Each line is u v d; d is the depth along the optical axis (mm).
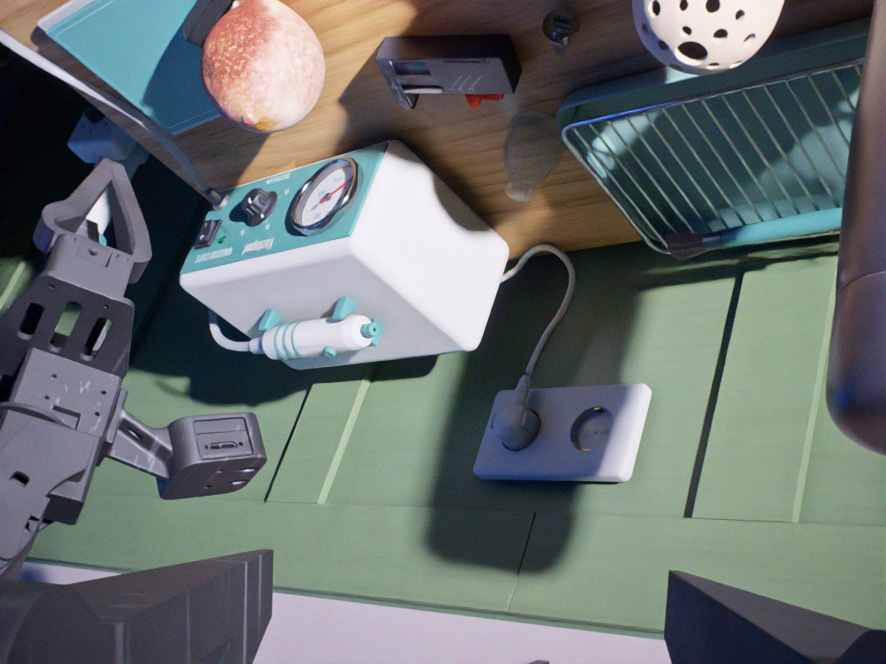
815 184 811
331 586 996
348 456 1095
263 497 1143
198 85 926
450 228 941
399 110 895
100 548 1260
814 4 676
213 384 1318
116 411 540
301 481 1104
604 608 809
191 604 132
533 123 857
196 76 916
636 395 884
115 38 905
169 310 1485
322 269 909
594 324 984
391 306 927
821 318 829
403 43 812
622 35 748
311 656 980
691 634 149
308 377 1207
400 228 898
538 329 1025
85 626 105
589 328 985
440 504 982
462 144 908
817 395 802
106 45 918
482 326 959
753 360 846
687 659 151
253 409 1239
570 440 901
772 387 823
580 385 955
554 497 907
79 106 2156
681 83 765
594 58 775
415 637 918
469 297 949
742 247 926
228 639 146
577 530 862
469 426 1012
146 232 555
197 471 547
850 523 739
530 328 1032
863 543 716
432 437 1035
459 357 1072
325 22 831
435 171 953
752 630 126
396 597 941
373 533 1000
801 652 113
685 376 890
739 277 911
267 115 783
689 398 876
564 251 999
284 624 1023
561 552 860
